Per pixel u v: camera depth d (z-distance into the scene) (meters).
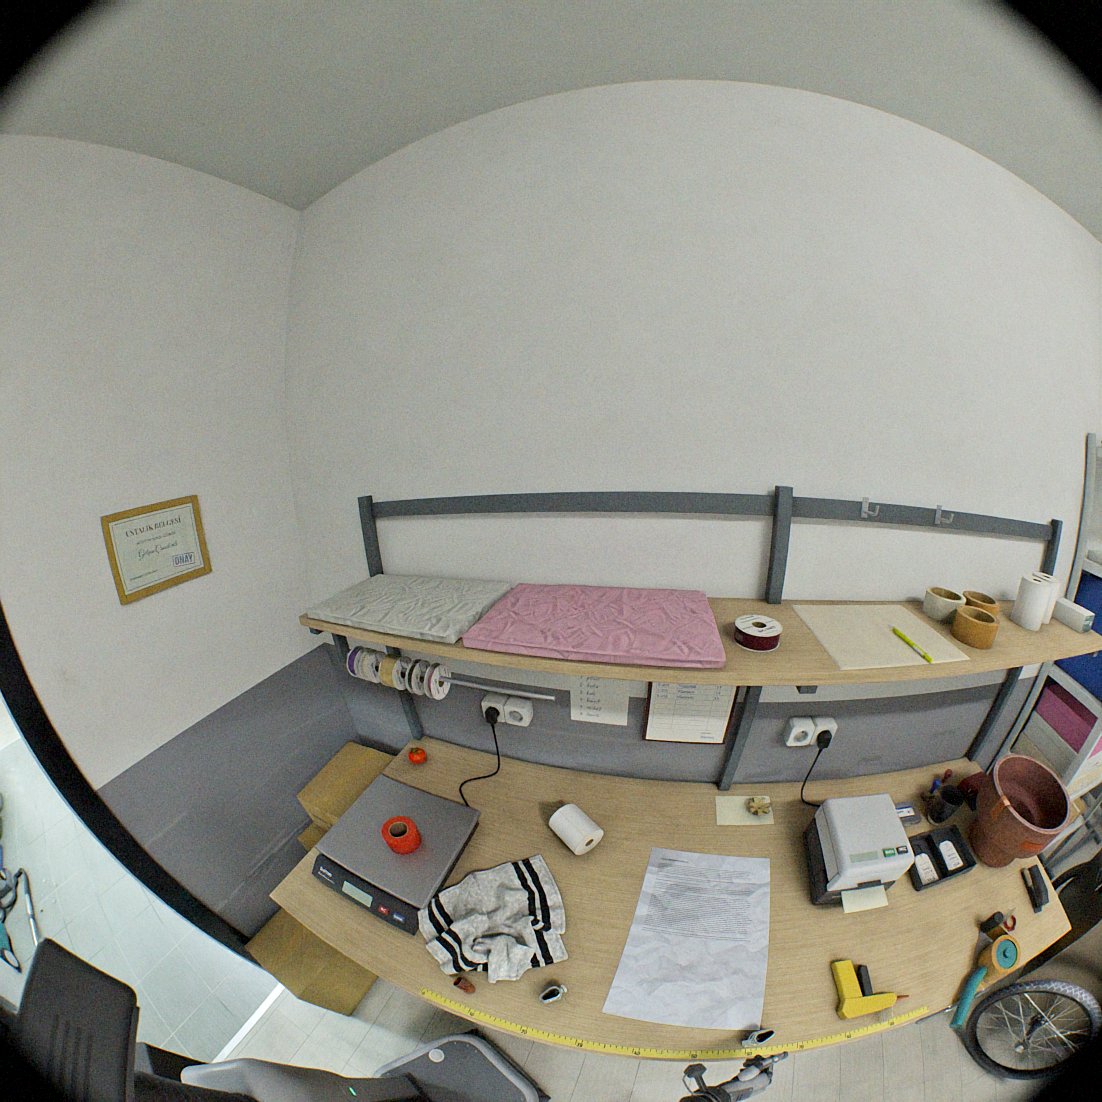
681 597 0.654
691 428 0.633
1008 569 0.424
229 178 0.378
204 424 0.654
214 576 0.735
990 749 0.505
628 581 0.758
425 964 0.380
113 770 0.345
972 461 0.421
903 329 0.410
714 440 0.626
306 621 0.681
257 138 0.292
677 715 0.785
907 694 0.604
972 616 0.373
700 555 0.697
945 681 0.554
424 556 0.896
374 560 0.903
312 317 0.800
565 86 0.379
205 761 0.625
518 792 0.873
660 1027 0.243
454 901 0.536
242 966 0.480
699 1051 0.176
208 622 0.711
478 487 0.798
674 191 0.470
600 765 0.931
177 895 0.352
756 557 0.662
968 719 0.535
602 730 0.891
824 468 0.568
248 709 0.810
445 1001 0.306
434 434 0.793
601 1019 0.277
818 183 0.348
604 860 0.645
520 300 0.646
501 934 0.458
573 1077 0.333
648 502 0.677
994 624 0.302
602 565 0.765
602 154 0.470
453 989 0.335
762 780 0.796
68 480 0.301
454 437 0.780
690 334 0.577
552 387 0.687
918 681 0.586
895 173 0.239
